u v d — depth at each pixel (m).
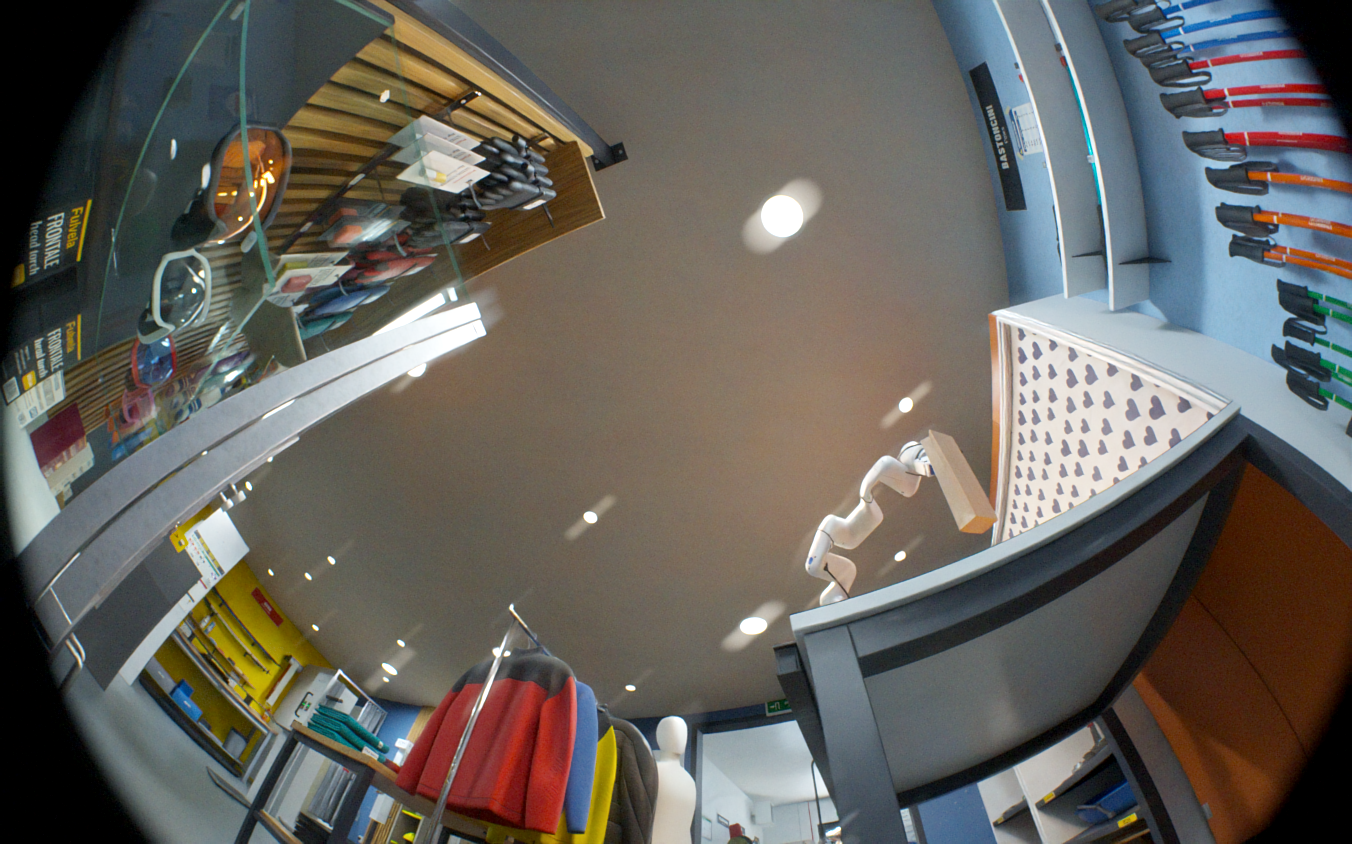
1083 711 0.647
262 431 0.143
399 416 1.965
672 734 1.833
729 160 1.490
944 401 1.888
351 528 2.347
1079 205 0.900
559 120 0.864
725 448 2.003
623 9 1.200
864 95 1.344
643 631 2.577
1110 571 0.391
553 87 1.346
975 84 1.195
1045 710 0.589
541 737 0.928
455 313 0.359
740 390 1.884
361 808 2.034
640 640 2.622
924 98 1.322
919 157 1.439
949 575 0.378
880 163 1.465
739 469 2.048
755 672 2.778
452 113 0.565
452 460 2.066
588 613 2.519
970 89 1.249
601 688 2.935
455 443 2.022
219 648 1.927
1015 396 1.088
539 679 1.147
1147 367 0.502
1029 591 0.319
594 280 1.693
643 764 1.229
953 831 1.426
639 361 1.836
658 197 1.555
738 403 1.909
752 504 2.132
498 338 1.794
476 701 1.086
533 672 1.179
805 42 1.258
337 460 2.106
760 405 1.912
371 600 2.692
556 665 1.207
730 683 2.846
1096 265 0.973
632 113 1.409
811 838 4.446
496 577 2.422
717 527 2.195
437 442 2.023
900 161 1.454
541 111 0.744
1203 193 0.432
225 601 2.249
